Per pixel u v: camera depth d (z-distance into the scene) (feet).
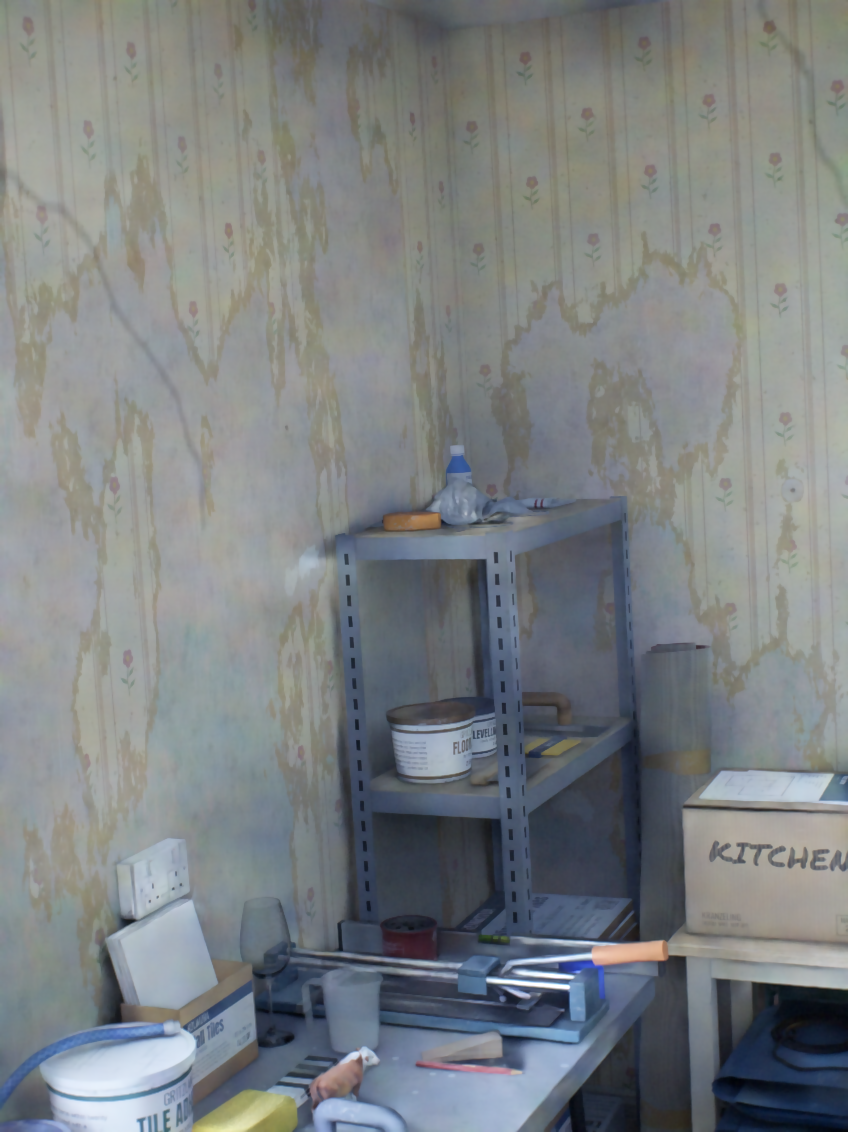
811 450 12.078
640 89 12.239
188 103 9.510
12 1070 8.055
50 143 8.378
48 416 8.357
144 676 9.089
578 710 12.998
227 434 9.868
